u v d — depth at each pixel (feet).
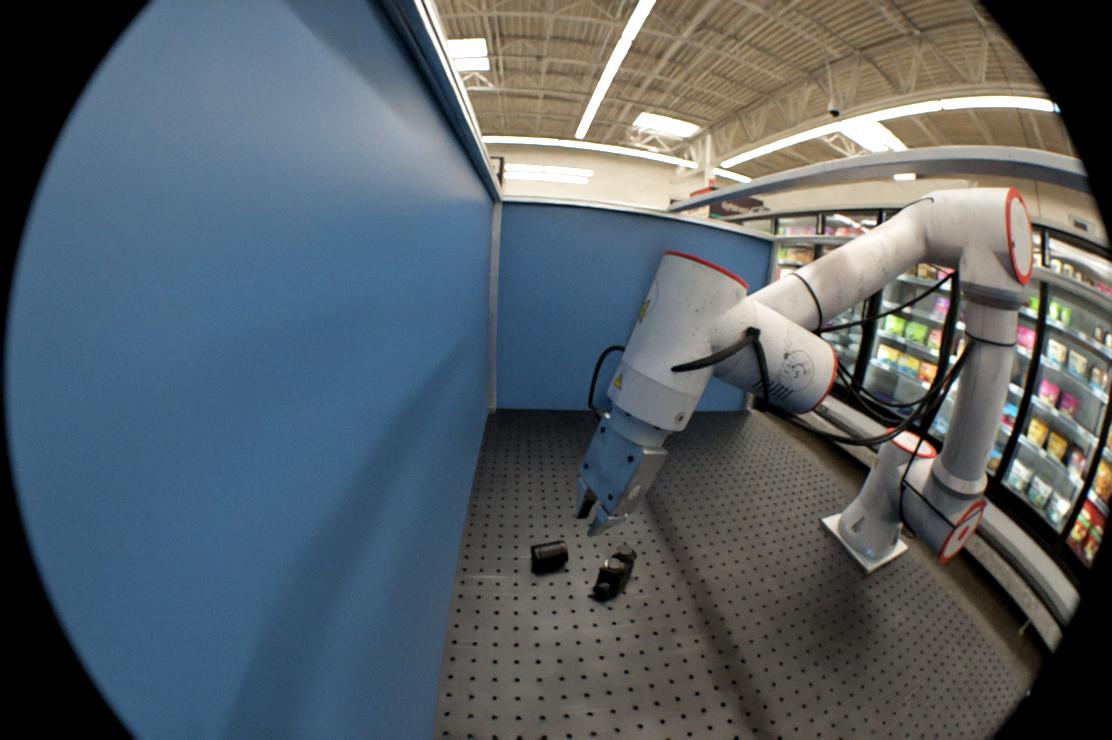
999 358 0.584
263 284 0.291
